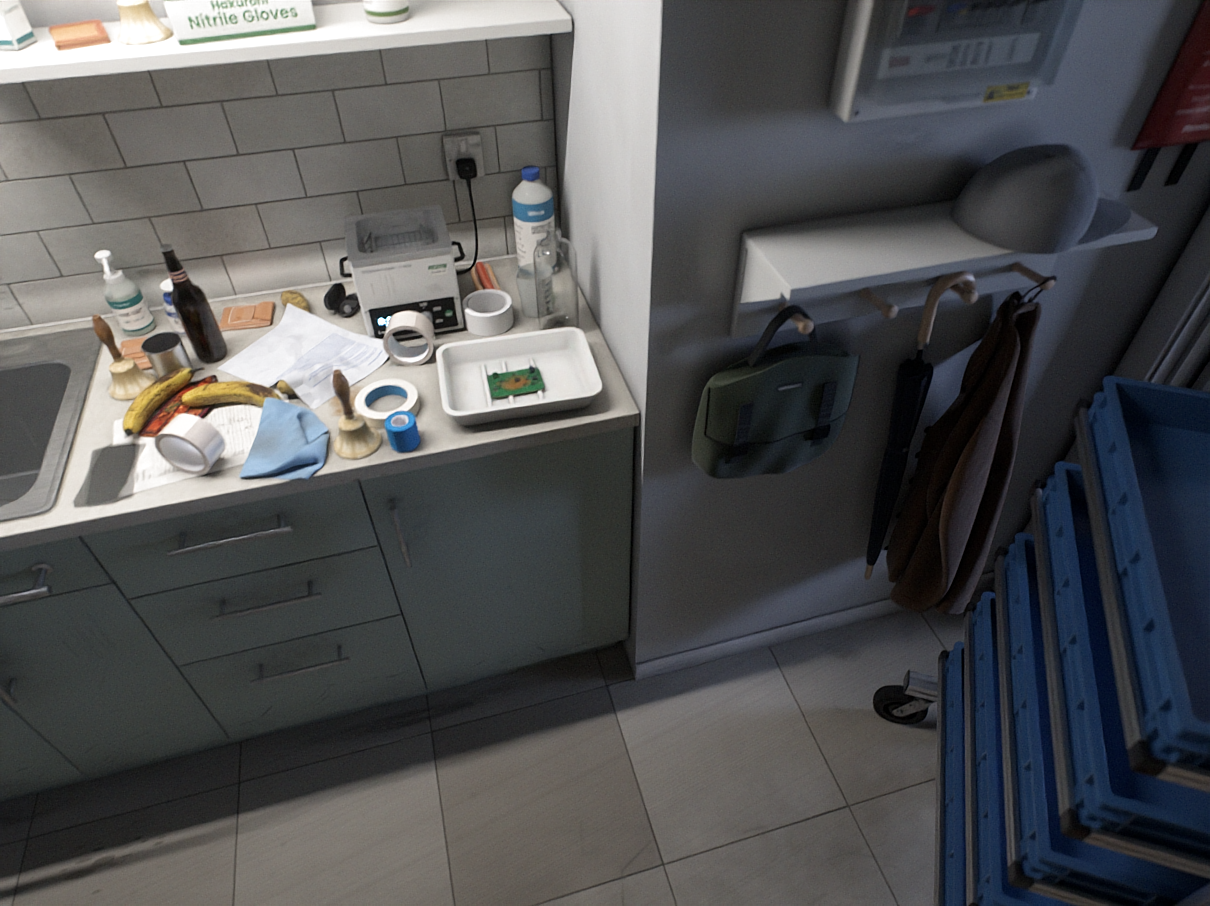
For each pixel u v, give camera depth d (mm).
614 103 1208
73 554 1309
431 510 1476
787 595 1980
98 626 1438
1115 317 1592
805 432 1413
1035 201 1114
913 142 1174
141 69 1209
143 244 1572
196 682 1625
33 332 1609
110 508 1262
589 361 1462
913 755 1894
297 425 1377
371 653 1726
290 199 1594
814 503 1739
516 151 1656
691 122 1055
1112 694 1083
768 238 1178
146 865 1720
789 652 2097
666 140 1062
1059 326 1562
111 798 1824
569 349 1552
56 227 1505
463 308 1582
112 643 1478
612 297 1465
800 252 1149
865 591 2081
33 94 1352
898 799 1819
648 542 1665
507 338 1515
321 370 1468
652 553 1696
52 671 1484
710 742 1918
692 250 1194
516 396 1455
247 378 1498
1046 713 1261
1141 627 906
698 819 1787
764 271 1154
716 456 1407
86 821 1787
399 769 1872
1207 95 1231
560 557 1683
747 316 1291
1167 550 1030
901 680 2038
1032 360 1612
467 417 1375
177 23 1206
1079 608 1109
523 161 1675
